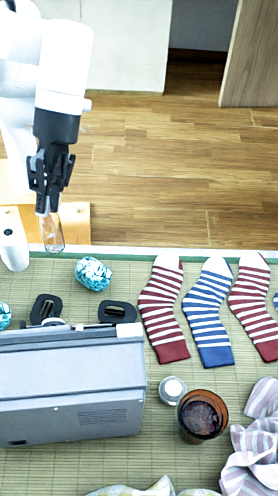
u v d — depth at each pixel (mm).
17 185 1438
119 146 2028
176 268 1055
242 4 1737
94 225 1788
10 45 643
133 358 682
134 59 2002
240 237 1789
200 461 841
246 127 2139
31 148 1320
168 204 1862
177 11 2159
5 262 1012
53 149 702
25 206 1503
